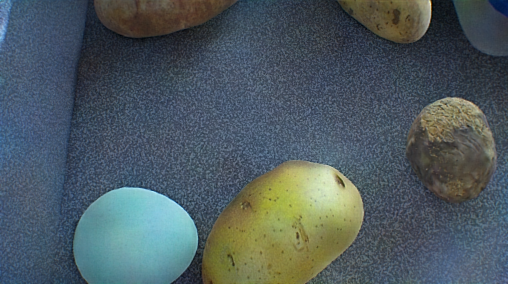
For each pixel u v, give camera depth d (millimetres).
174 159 327
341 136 326
